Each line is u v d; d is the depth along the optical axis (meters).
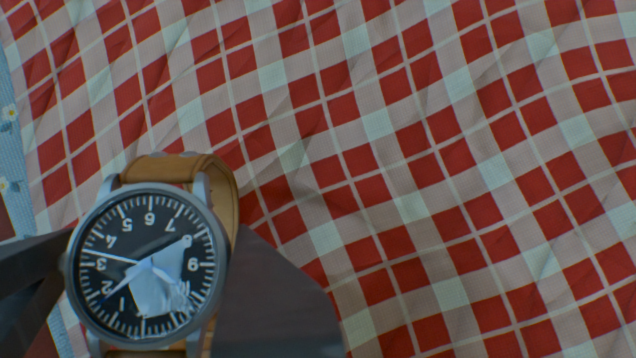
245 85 0.202
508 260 0.183
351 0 0.205
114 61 0.207
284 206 0.192
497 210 0.186
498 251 0.184
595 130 0.189
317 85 0.200
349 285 0.185
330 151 0.195
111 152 0.200
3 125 0.206
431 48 0.199
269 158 0.196
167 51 0.207
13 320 0.119
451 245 0.185
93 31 0.210
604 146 0.188
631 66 0.193
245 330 0.075
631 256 0.180
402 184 0.190
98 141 0.201
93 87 0.206
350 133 0.195
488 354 0.178
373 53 0.201
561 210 0.185
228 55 0.205
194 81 0.204
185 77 0.204
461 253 0.184
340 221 0.189
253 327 0.076
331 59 0.201
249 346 0.071
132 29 0.209
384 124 0.195
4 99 0.208
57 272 0.134
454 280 0.183
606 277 0.180
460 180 0.189
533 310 0.179
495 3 0.201
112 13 0.211
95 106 0.204
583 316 0.178
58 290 0.135
